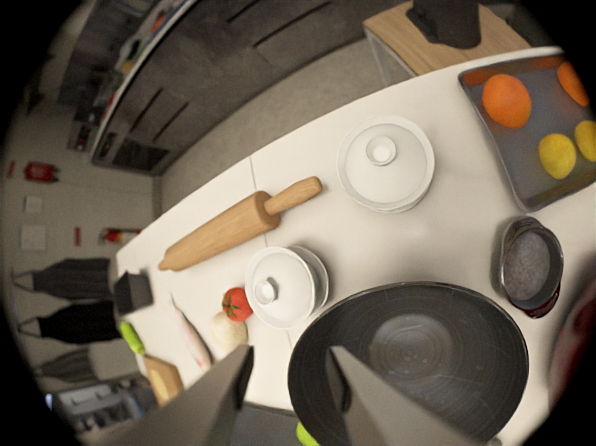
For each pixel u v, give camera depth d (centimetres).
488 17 26.5
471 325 17.7
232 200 39.3
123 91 99.3
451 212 22.5
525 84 16.0
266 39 103.7
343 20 96.6
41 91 79.1
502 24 24.8
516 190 16.8
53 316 84.2
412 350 23.2
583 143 10.5
